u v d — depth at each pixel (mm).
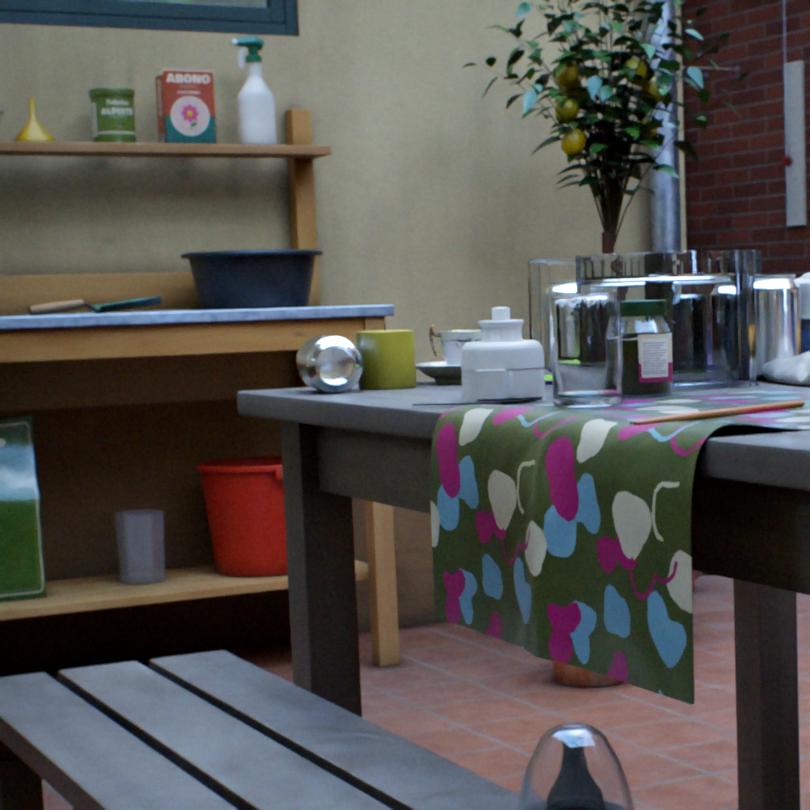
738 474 1342
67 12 4293
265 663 4414
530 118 4896
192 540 4538
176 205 4448
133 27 4371
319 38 4589
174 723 1823
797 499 1387
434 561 1772
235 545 4283
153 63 4391
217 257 4151
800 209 7607
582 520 1514
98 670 2097
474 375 1866
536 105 4901
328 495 2247
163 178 4427
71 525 4389
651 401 1823
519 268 4918
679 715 3756
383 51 4675
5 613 3937
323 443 2214
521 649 4496
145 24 4384
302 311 4144
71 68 4298
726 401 1789
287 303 4210
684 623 1394
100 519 4422
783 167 7713
